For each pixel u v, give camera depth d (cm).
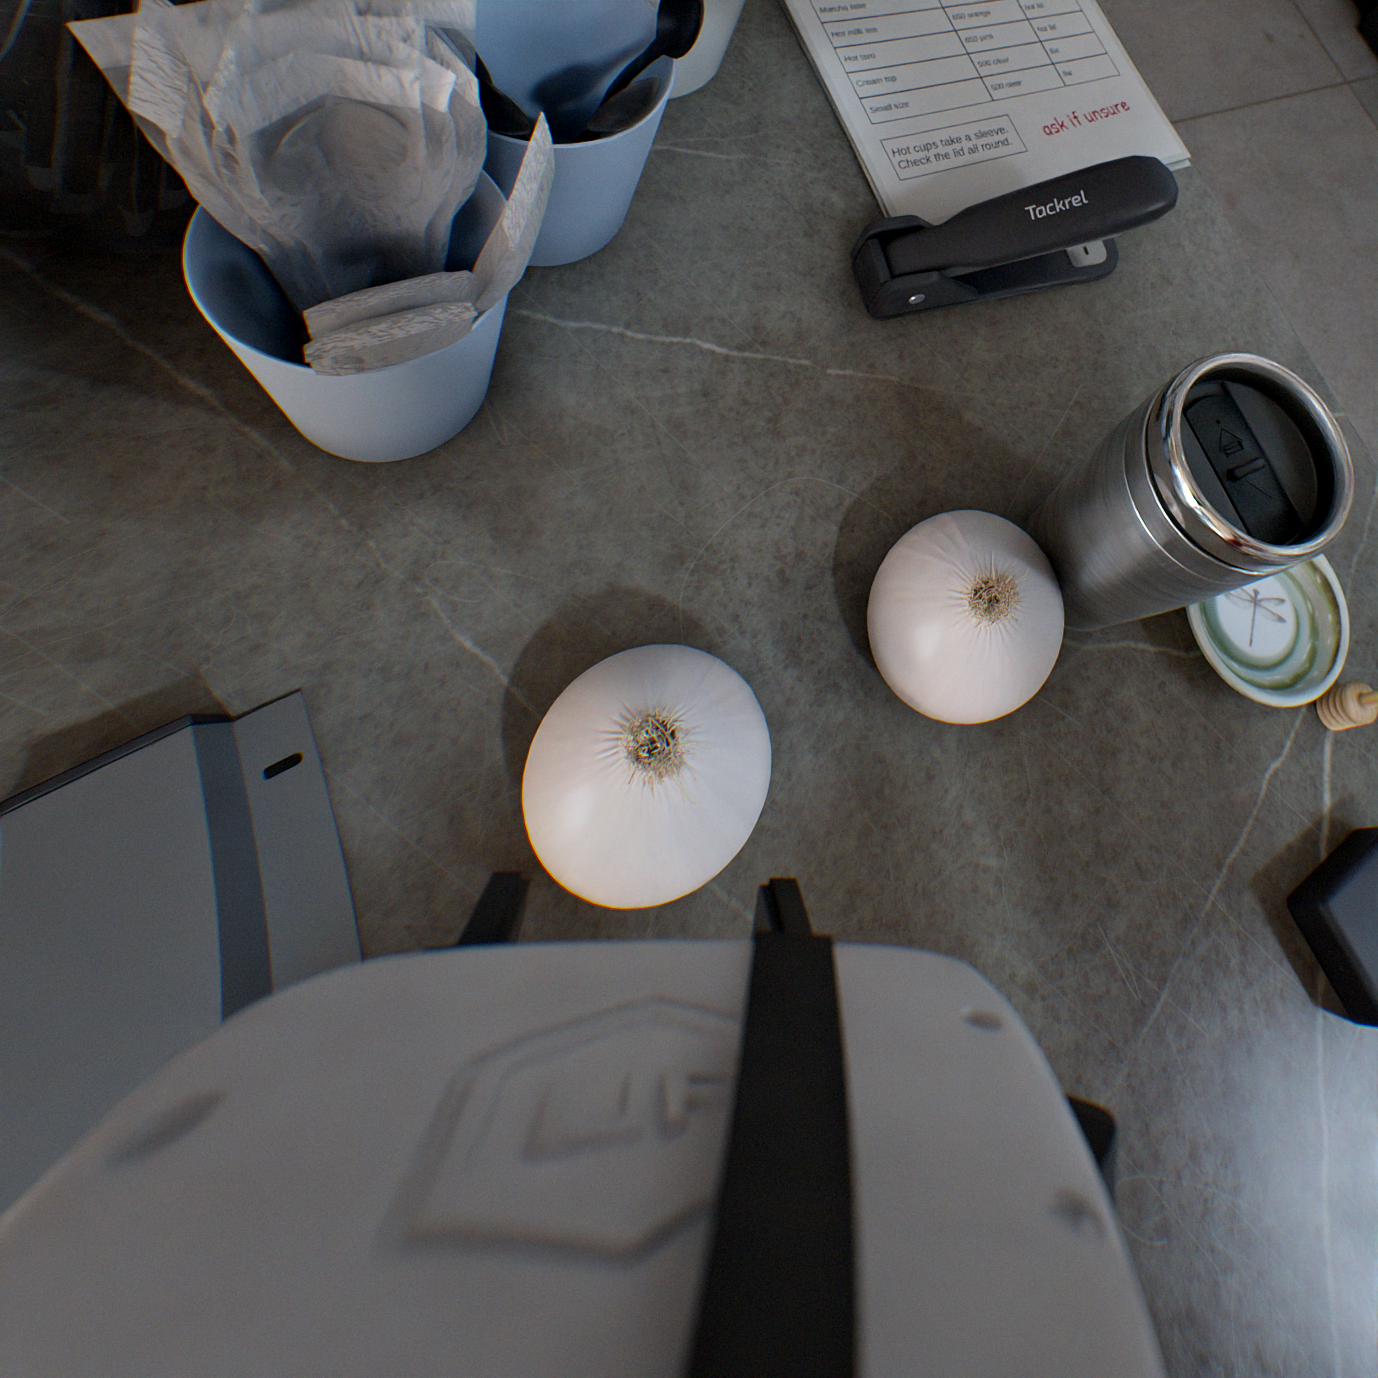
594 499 47.1
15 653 38.3
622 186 47.6
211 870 35.2
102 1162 11.6
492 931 17.7
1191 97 213.7
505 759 41.2
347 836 38.5
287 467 43.2
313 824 38.1
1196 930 47.9
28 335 42.5
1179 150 71.5
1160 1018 45.6
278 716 39.1
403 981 13.4
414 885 38.5
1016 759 48.5
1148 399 43.0
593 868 35.9
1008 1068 12.9
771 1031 11.8
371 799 39.1
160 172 44.0
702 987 13.6
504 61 49.2
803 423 52.4
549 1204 9.9
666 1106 11.1
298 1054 12.3
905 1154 10.8
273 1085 11.9
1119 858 48.1
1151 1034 45.1
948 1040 13.2
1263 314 67.8
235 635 40.0
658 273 53.4
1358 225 213.7
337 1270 9.7
